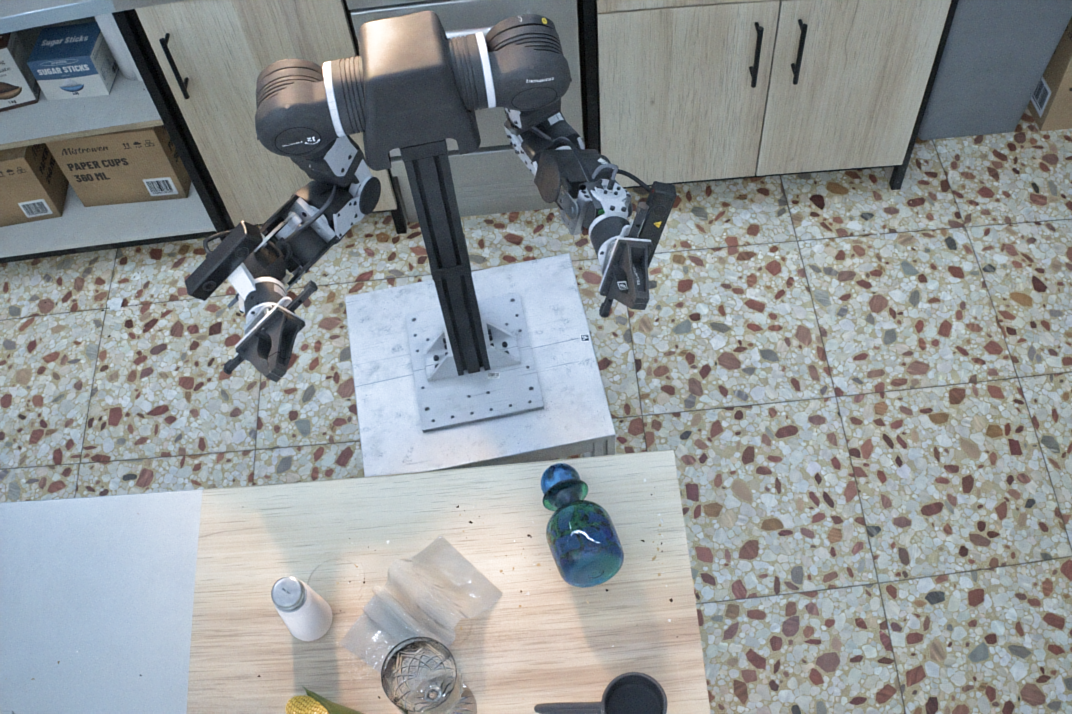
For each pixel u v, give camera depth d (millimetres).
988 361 2387
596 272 2588
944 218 2616
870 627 2077
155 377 2505
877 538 2178
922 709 1978
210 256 1308
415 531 1292
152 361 2530
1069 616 2050
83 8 1926
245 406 2446
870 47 2213
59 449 2412
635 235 1295
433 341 1891
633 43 2170
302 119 1268
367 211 1518
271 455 2372
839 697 2006
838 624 2085
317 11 2030
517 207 2689
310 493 1328
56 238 2593
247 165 2394
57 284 2682
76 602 1262
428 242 1559
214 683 1200
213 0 1978
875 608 2097
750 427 2338
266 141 1292
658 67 2233
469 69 1284
